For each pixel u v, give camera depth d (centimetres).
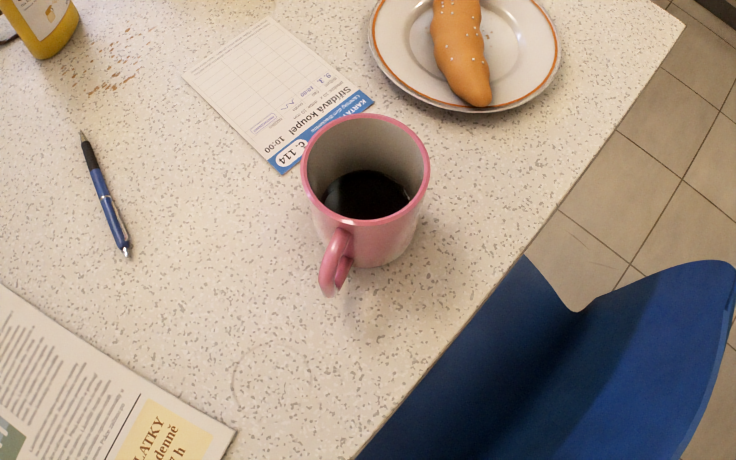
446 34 46.0
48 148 46.4
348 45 50.3
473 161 46.1
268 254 43.0
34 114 47.7
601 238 124.3
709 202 128.2
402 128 36.0
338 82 48.6
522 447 52.4
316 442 38.1
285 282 42.2
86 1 53.0
